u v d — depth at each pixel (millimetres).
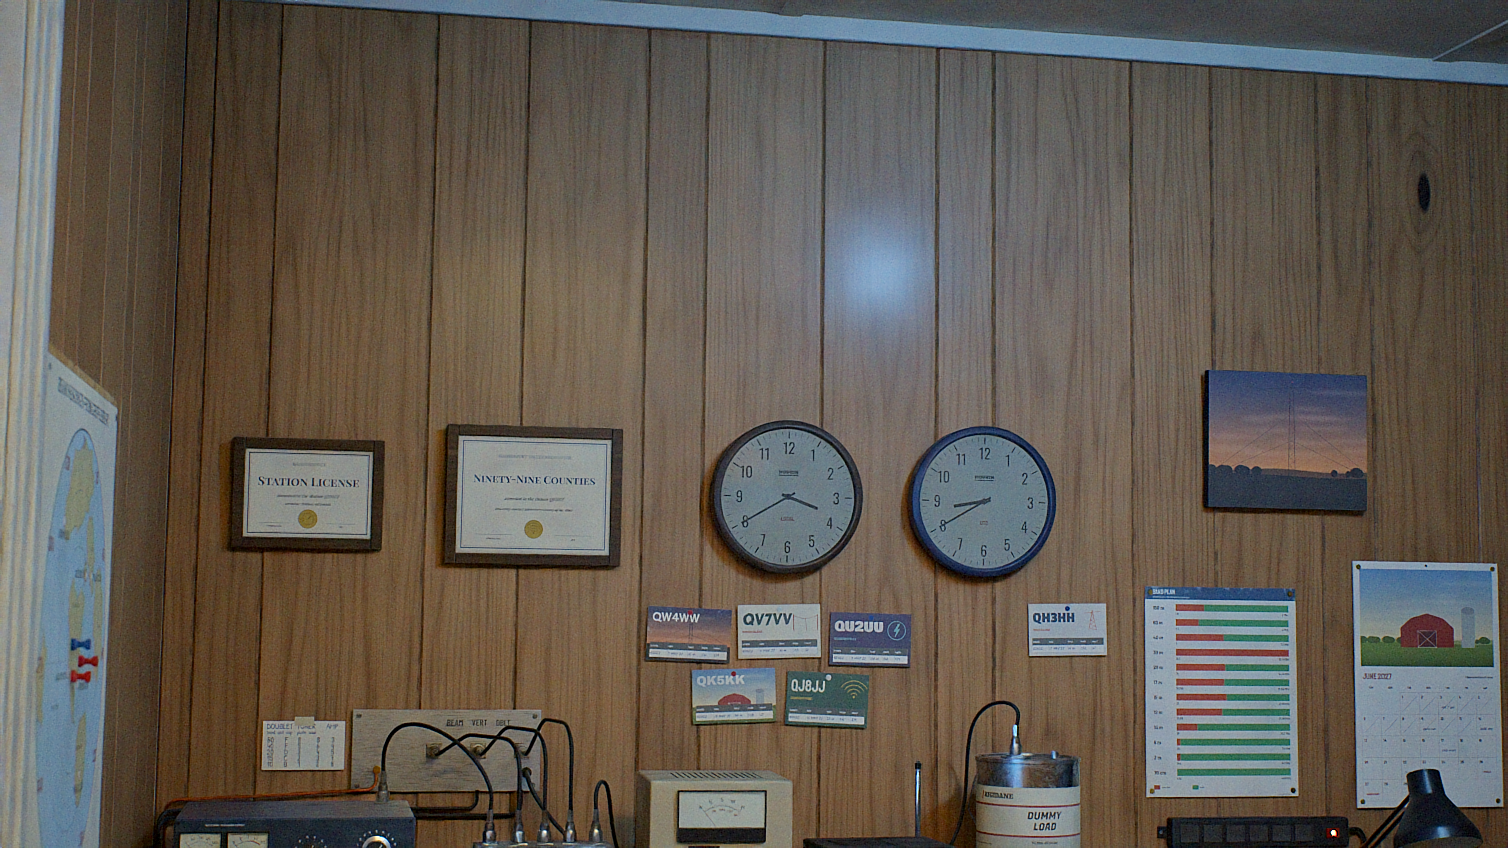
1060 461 3430
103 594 2304
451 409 3240
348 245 3234
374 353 3225
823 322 3374
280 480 3157
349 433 3205
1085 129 3497
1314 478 3486
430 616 3202
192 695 3121
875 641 3331
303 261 3217
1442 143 3627
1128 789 3397
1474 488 3574
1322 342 3545
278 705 3144
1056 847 3074
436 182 3271
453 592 3213
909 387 3391
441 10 3282
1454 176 3626
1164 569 3447
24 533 1748
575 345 3289
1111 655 3414
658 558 3281
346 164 3245
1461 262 3612
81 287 2139
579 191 3315
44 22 1781
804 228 3383
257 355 3189
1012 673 3378
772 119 3390
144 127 2679
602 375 3293
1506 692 3548
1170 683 3422
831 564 3336
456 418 3240
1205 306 3509
